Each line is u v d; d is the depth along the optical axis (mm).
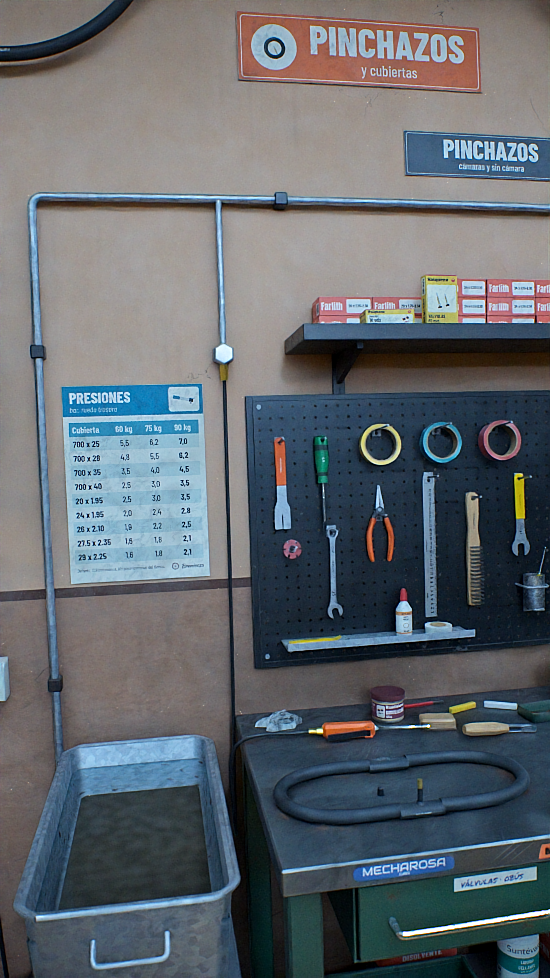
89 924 967
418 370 1648
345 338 1393
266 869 1566
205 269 1561
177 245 1549
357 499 1622
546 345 1559
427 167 1624
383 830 1088
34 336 1484
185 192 1546
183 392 1563
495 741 1403
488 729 1418
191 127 1541
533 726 1450
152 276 1544
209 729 1613
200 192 1551
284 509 1583
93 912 953
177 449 1567
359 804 1173
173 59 1527
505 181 1659
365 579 1634
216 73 1543
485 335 1438
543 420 1684
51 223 1506
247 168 1564
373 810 1108
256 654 1603
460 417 1651
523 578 1667
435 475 1596
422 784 1234
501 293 1586
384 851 1030
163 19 1520
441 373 1657
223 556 1599
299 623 1615
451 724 1463
